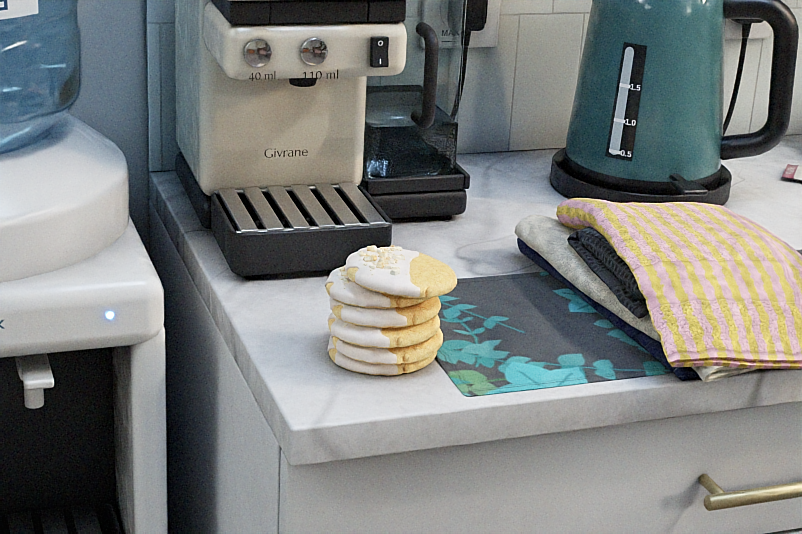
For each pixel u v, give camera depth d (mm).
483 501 1053
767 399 1087
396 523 1034
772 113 1393
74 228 1114
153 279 1114
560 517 1083
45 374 1108
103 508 1288
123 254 1147
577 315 1154
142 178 1438
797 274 1120
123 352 1171
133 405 1148
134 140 1421
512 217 1362
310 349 1072
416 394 1013
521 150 1561
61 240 1106
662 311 1058
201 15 1207
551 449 1056
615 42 1362
